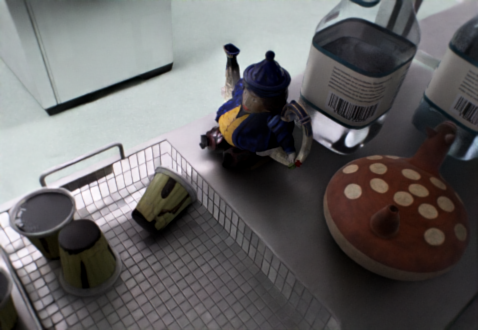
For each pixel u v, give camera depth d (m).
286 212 0.694
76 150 1.022
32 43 0.950
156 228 0.607
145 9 1.096
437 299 0.610
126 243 0.626
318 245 0.655
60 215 0.550
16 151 1.003
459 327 0.797
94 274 0.544
